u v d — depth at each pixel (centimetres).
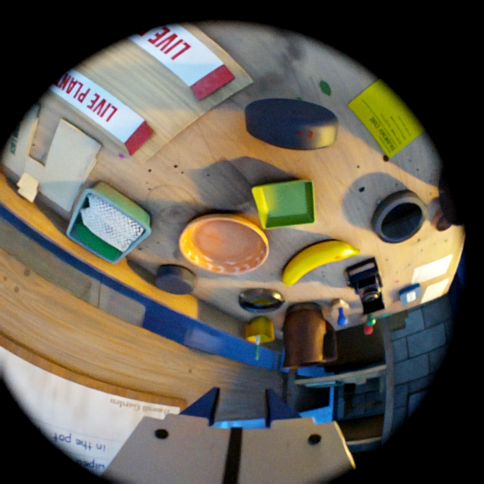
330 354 106.1
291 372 90.7
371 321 53.5
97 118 21.2
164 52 14.3
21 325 30.1
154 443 6.7
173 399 51.0
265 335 66.5
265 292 55.1
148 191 33.9
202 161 28.6
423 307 121.4
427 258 36.5
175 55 14.8
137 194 34.6
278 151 25.8
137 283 51.7
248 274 51.2
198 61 15.5
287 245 41.3
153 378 50.5
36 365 29.1
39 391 26.9
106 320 47.1
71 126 22.0
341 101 17.6
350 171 25.7
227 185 31.7
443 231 26.9
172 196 34.5
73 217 34.5
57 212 39.2
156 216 38.7
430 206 25.2
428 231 30.0
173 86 18.4
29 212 33.7
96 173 30.8
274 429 7.8
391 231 31.0
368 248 38.2
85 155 26.8
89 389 36.2
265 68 16.4
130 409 41.1
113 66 15.0
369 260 40.4
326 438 6.4
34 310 33.8
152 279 55.4
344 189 28.6
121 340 48.2
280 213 34.2
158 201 35.6
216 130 24.4
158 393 49.6
